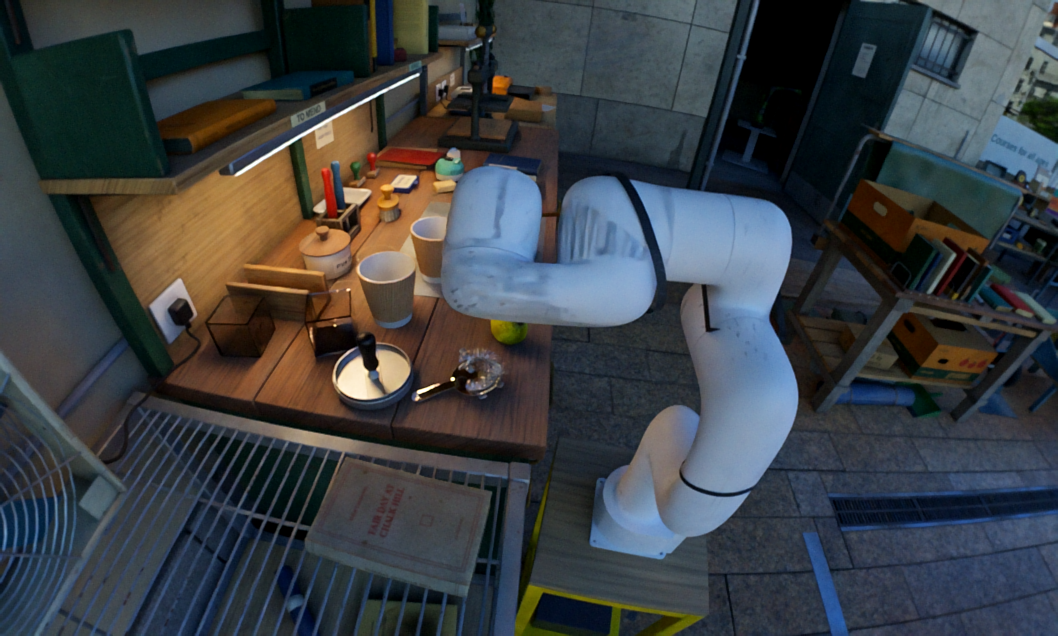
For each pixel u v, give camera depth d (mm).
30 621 281
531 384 676
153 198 549
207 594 760
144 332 550
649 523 602
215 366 634
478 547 444
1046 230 3086
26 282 389
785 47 6393
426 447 656
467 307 323
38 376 416
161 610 616
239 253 797
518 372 694
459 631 395
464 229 313
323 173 833
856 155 1576
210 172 414
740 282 330
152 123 331
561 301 303
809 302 1989
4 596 288
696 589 591
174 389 603
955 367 1640
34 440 395
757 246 305
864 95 2950
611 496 635
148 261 560
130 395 590
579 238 313
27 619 281
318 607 795
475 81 1377
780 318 353
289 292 693
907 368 1741
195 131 420
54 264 429
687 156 4218
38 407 309
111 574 528
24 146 353
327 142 1087
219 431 561
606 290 300
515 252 315
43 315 419
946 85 3211
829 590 1168
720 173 4477
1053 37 4717
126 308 510
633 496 582
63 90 294
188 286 661
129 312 516
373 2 773
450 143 1532
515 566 456
